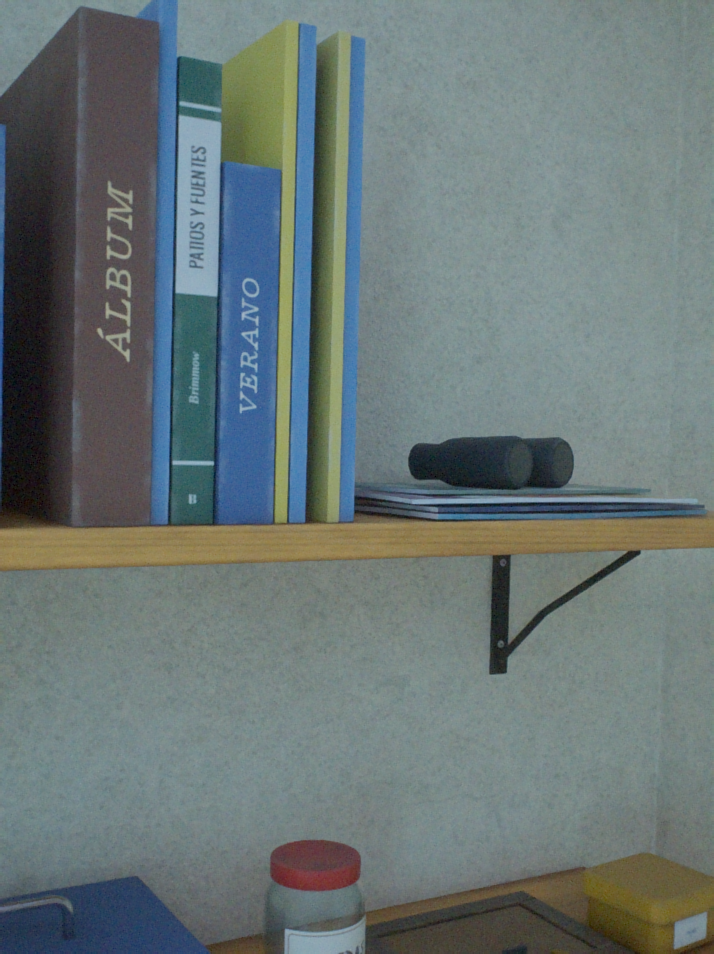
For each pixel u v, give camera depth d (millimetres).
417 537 773
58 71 694
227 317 709
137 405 682
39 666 901
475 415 1096
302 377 739
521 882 1136
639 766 1222
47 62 717
